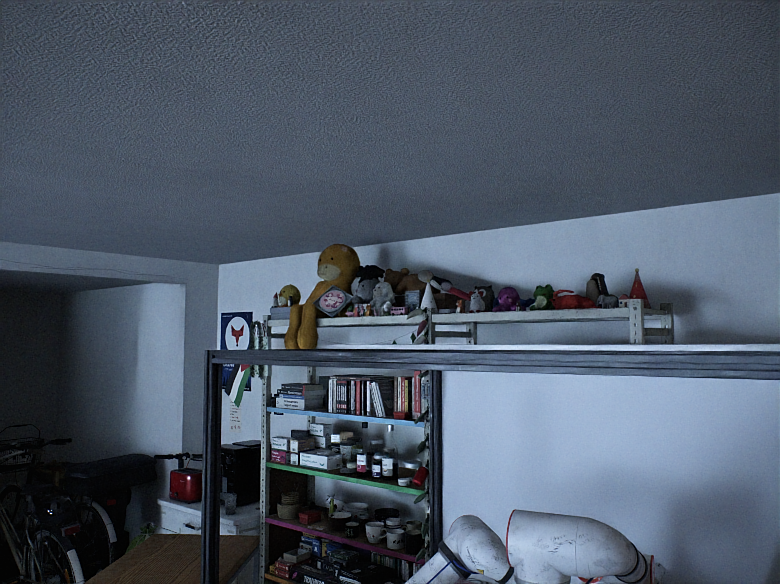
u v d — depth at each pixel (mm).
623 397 2410
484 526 1793
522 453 2649
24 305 6199
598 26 1301
